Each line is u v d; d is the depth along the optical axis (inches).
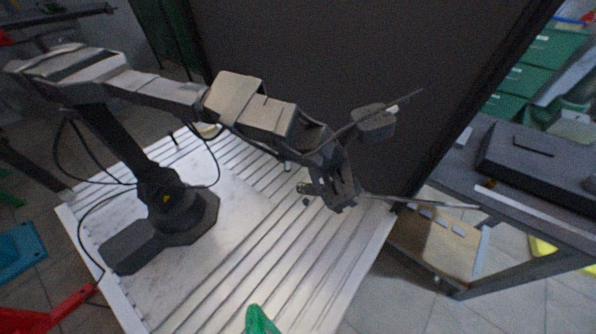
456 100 15.44
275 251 22.61
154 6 91.18
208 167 29.63
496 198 29.43
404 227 52.32
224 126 9.56
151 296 19.38
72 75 10.35
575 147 32.05
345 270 21.36
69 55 11.61
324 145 9.85
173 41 98.00
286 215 25.41
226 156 31.91
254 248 23.29
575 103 76.66
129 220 24.34
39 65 10.82
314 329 18.65
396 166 22.39
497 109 89.06
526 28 10.91
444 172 32.57
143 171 18.26
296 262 22.32
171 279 20.29
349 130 11.01
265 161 31.22
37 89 10.91
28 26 73.31
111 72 10.90
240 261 22.22
